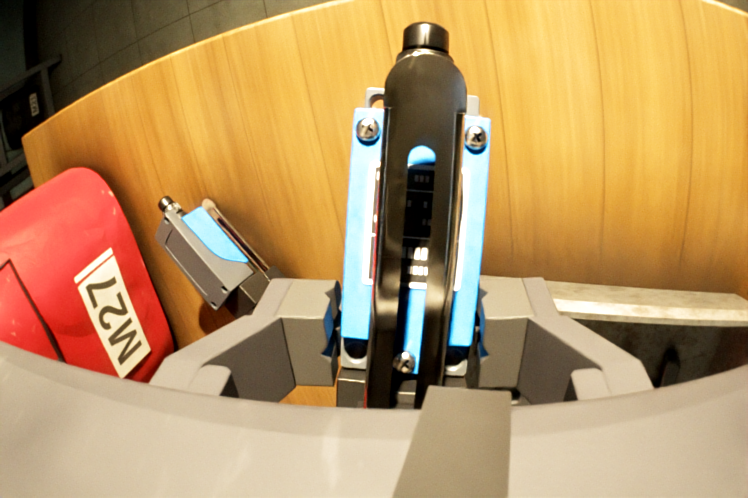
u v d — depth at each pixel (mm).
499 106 192
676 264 192
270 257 294
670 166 171
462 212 89
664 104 158
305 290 92
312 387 355
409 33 93
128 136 292
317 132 234
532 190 207
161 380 64
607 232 201
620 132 175
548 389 76
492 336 82
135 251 338
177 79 249
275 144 248
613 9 147
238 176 270
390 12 187
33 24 1462
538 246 220
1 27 1201
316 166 245
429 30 91
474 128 86
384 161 74
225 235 271
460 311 91
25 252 234
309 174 250
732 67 129
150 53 1318
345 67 209
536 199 208
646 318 166
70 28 1398
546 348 75
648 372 225
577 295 197
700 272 187
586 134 182
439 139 72
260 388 82
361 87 212
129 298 332
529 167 202
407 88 72
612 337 224
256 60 224
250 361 78
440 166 73
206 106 251
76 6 1322
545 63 174
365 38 198
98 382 52
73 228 276
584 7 152
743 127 141
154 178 302
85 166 335
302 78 220
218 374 66
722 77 135
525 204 212
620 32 151
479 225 89
